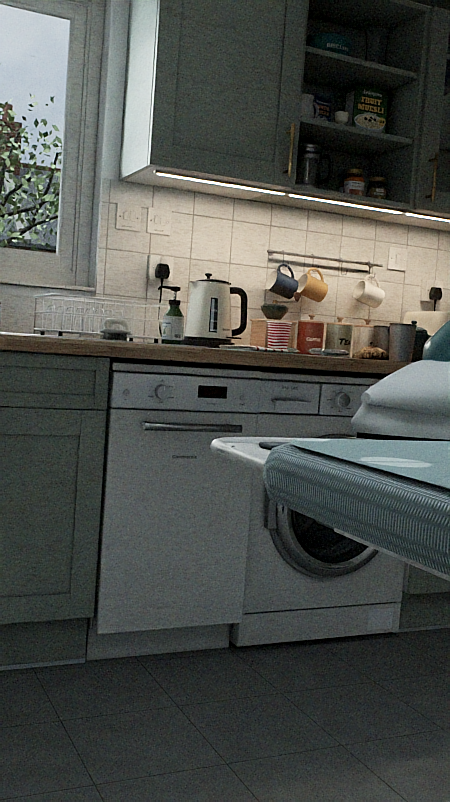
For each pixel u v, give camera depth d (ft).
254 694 7.224
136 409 7.408
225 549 7.885
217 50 8.409
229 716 6.759
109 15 8.968
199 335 8.645
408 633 9.128
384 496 0.911
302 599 8.456
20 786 5.494
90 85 9.145
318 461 1.061
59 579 7.307
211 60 8.392
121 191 9.117
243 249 9.785
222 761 6.018
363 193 9.608
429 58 9.457
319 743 6.403
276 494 1.135
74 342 7.015
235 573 7.953
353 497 0.957
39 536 7.199
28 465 7.104
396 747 6.428
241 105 8.570
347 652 8.409
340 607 8.669
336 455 1.056
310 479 1.049
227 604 7.947
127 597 7.517
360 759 6.195
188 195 9.442
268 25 8.616
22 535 7.136
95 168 9.248
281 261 10.007
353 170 9.537
